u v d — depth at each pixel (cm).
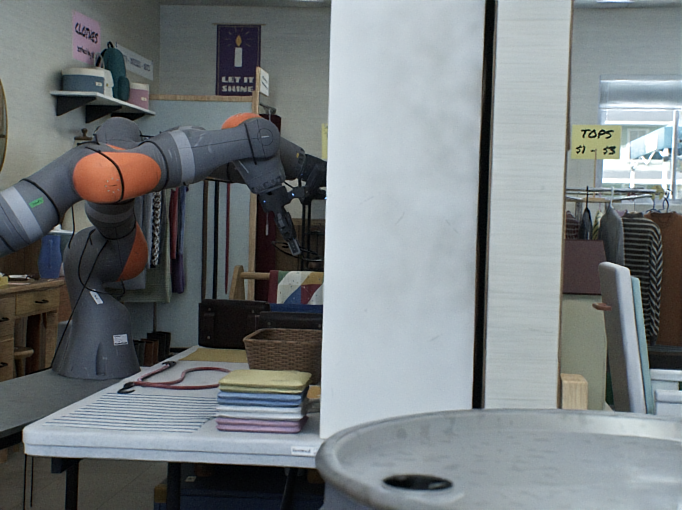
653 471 128.4
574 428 150.0
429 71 189.1
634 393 274.2
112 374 340.7
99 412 212.2
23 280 549.6
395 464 127.2
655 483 122.6
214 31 938.4
